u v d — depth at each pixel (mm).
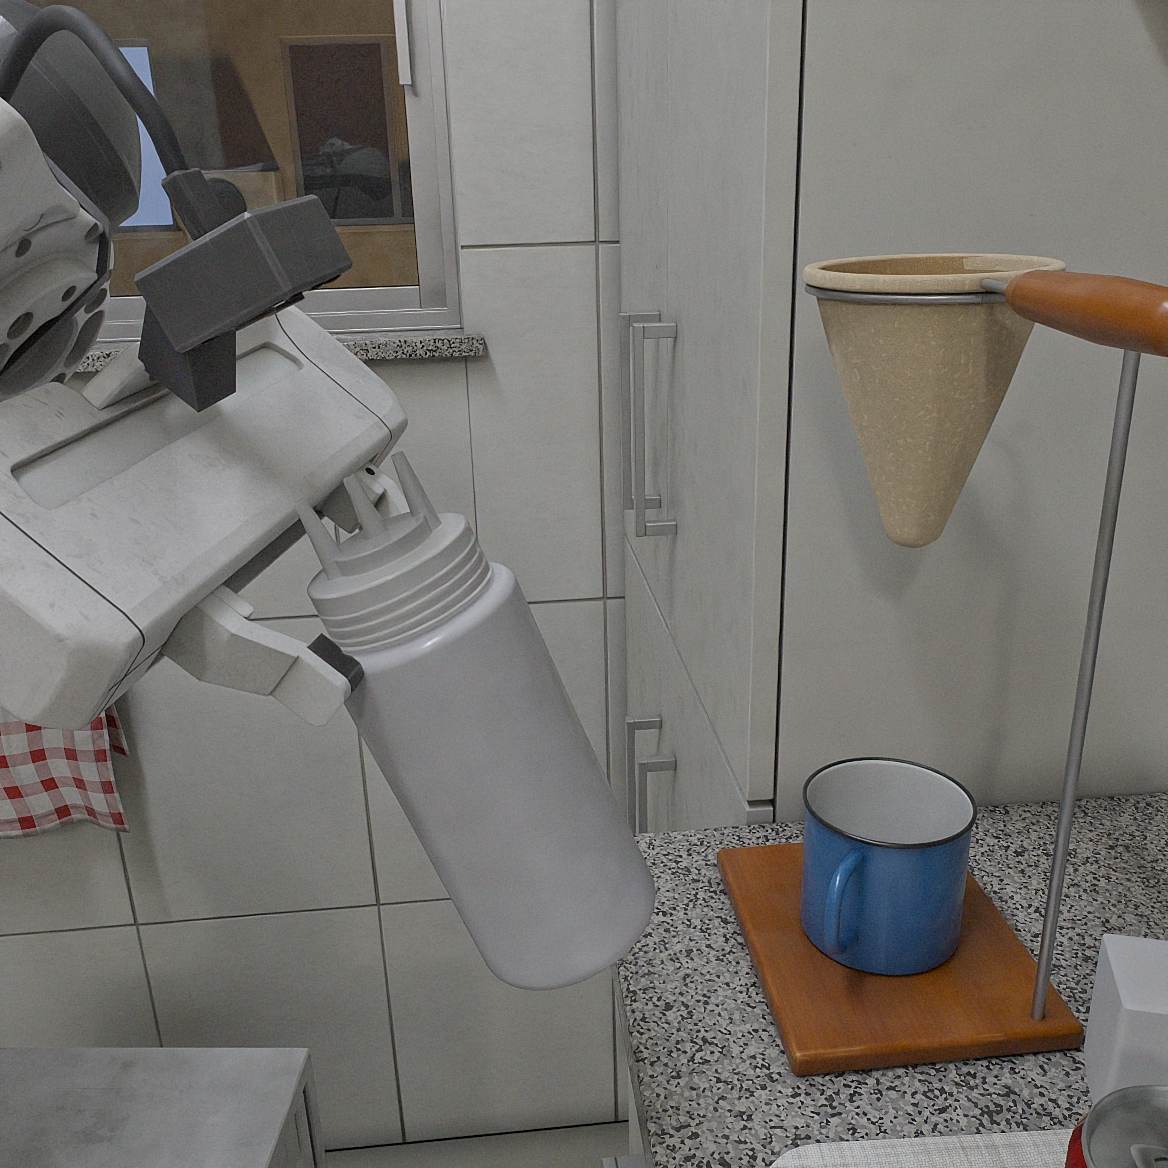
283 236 291
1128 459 647
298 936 1418
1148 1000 407
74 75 406
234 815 1349
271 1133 694
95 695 263
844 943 528
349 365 411
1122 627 686
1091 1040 450
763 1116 484
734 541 692
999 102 571
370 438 390
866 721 691
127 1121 706
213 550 298
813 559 649
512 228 1147
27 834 1255
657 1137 475
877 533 648
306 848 1375
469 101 1101
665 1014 545
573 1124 1572
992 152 580
